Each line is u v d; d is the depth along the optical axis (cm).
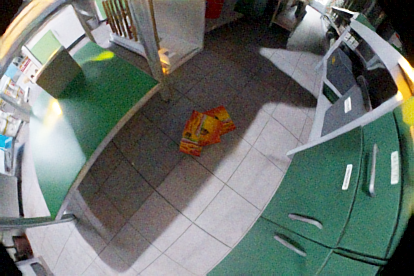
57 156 51.2
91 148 54.1
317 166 41.7
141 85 65.9
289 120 88.1
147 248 59.3
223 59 105.5
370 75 58.5
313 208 30.1
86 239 55.2
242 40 119.0
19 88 68.8
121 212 65.7
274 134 84.1
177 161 77.2
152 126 83.8
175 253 59.4
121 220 64.0
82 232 56.7
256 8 115.0
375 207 8.3
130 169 74.6
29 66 68.5
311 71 112.1
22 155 67.8
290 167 64.1
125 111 60.7
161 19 98.4
